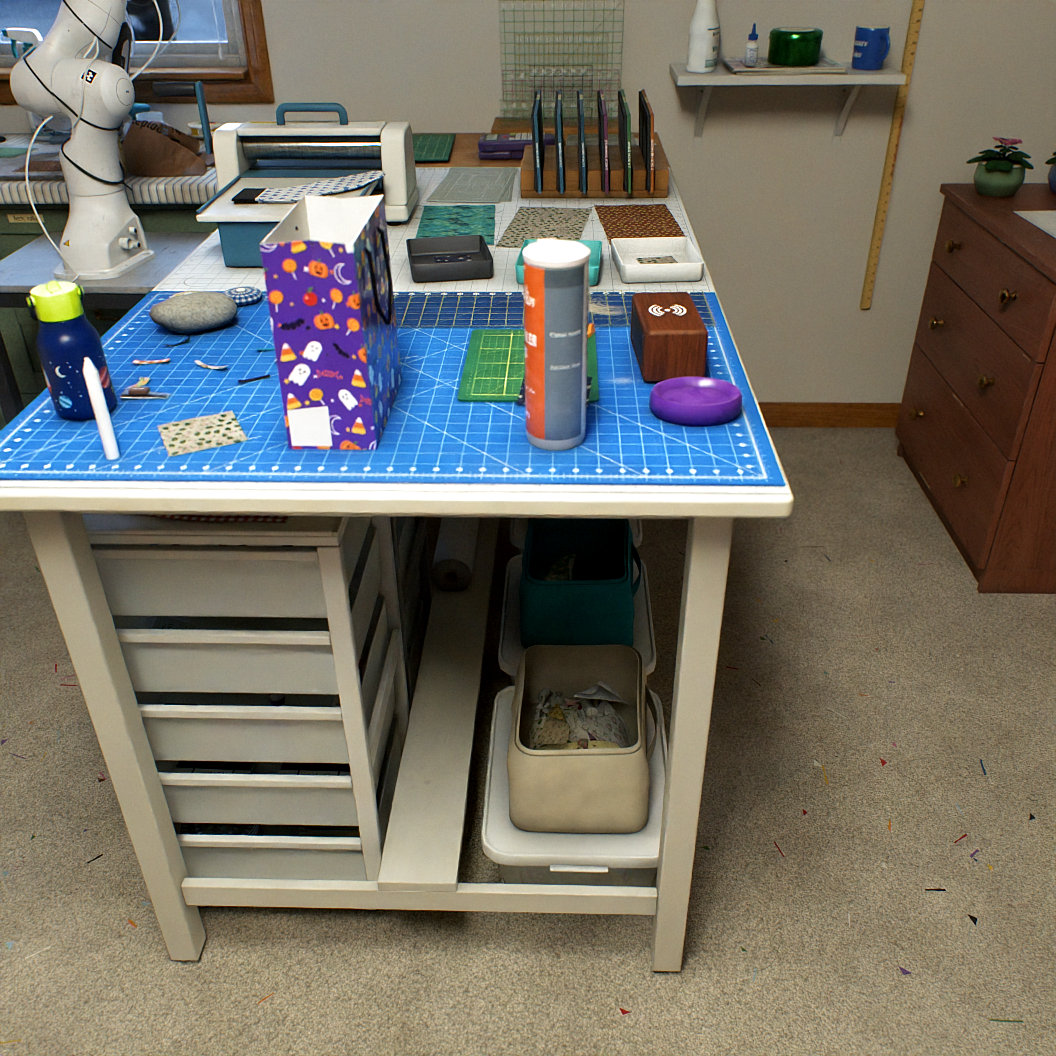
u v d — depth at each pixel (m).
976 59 2.629
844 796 1.890
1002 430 2.270
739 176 2.807
